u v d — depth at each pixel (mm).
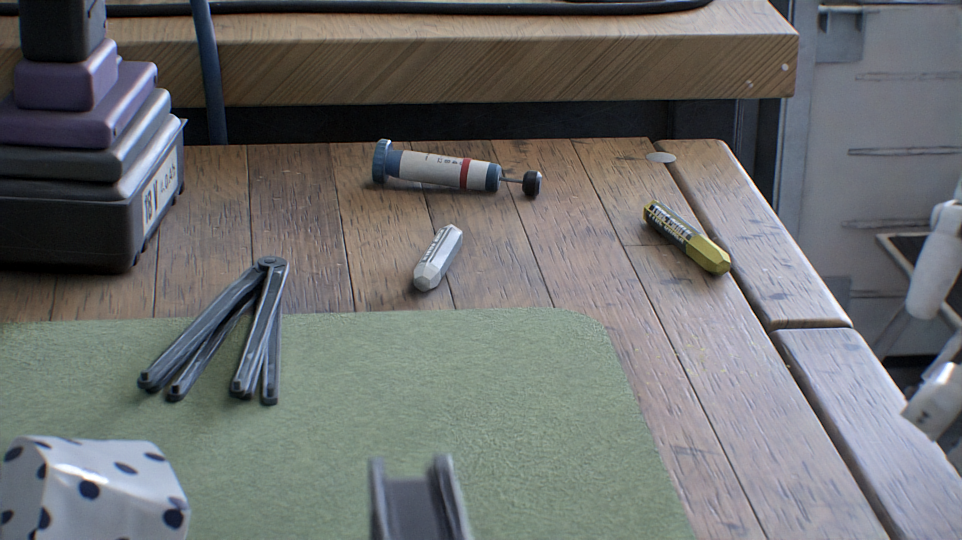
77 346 868
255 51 1140
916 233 2723
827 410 836
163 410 814
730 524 747
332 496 752
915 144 2721
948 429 2696
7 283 937
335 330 890
